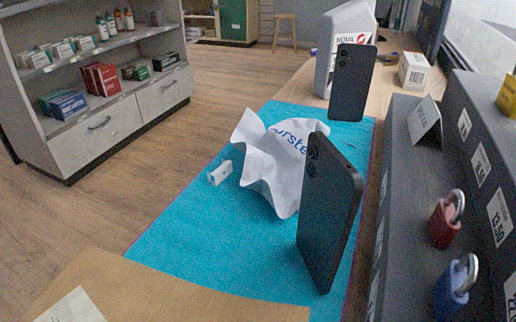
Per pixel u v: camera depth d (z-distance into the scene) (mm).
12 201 1280
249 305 258
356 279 293
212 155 1598
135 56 2128
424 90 744
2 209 1229
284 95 716
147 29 1717
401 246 247
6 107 1167
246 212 378
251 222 363
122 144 1663
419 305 200
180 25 1868
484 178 275
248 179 401
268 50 3551
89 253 322
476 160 305
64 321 246
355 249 325
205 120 1962
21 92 1017
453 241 248
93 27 1718
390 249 245
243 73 2801
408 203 293
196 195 407
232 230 352
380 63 950
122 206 1264
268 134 437
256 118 494
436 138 404
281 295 280
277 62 3101
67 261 1008
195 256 321
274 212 377
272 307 249
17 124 1207
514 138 274
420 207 287
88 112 1335
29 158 1378
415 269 226
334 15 575
